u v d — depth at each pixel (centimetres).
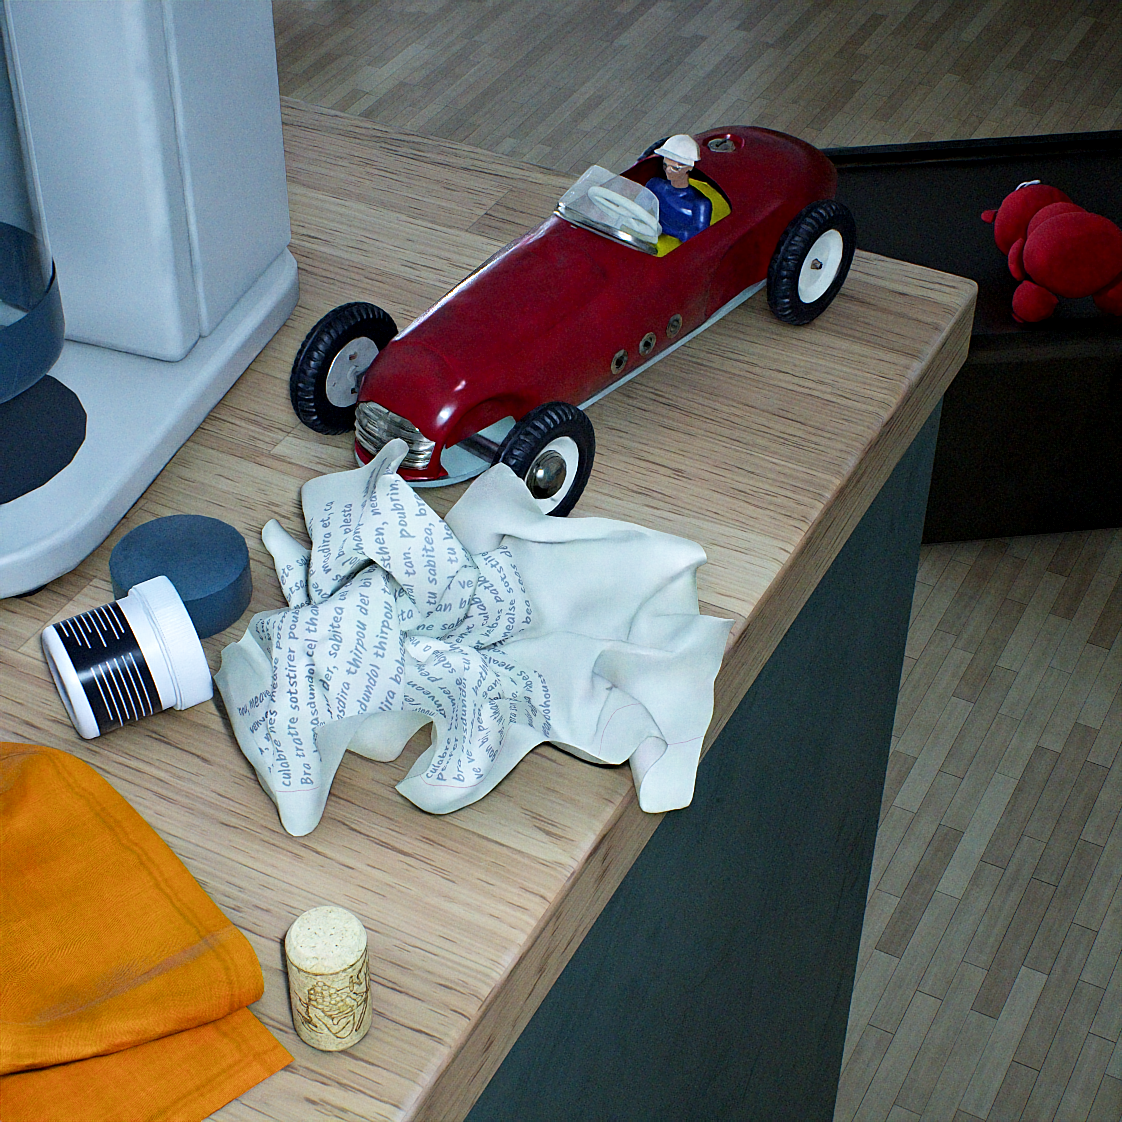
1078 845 184.5
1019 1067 166.3
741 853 80.1
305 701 63.9
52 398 74.5
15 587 68.6
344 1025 54.8
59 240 74.1
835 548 77.0
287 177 91.2
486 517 66.8
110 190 72.0
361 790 63.1
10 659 67.3
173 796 62.8
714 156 78.9
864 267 86.0
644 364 76.8
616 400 78.6
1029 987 172.4
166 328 75.0
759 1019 92.6
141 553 68.4
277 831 61.7
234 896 59.8
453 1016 56.6
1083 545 216.5
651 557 64.6
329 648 63.4
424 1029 56.3
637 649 63.8
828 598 80.1
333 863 60.8
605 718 62.9
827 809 91.9
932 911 178.5
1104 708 197.9
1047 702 198.5
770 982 92.3
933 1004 171.0
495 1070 59.6
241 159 76.8
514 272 73.6
